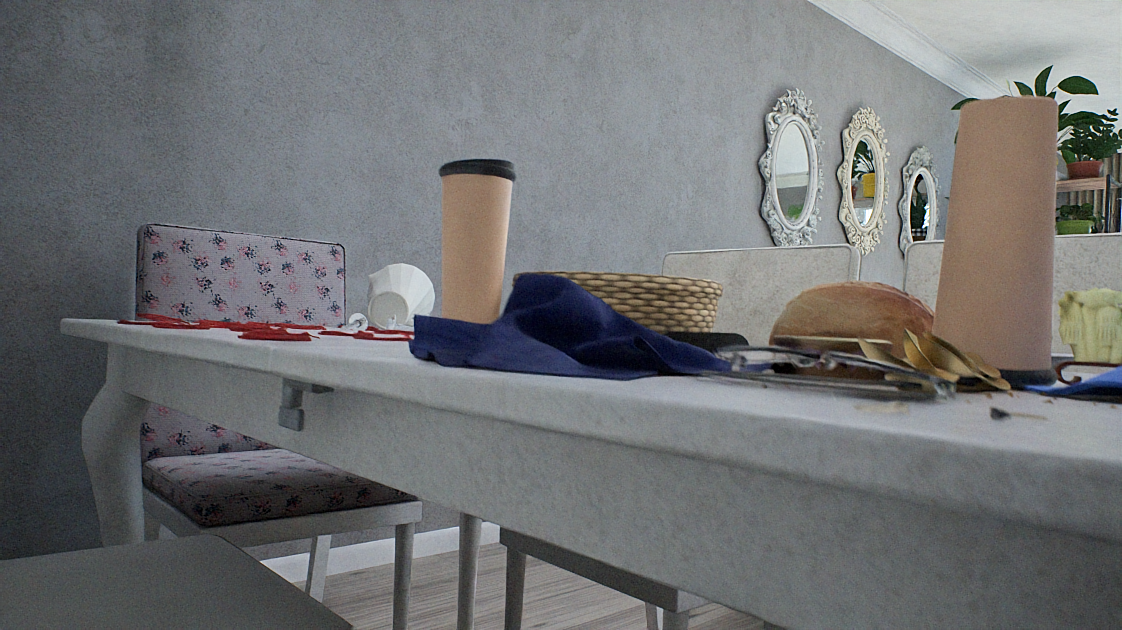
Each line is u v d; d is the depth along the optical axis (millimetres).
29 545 1701
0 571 932
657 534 435
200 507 1379
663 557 431
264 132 2210
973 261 545
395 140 2496
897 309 641
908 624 333
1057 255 1245
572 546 483
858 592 350
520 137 2846
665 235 3415
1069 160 5261
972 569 316
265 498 1443
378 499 1596
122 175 1807
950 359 425
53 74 1711
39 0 1691
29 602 834
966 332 548
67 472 1746
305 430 757
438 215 2613
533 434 514
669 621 1213
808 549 368
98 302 1780
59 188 1724
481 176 837
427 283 1621
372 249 2449
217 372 934
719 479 407
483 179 838
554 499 497
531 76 2875
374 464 660
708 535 410
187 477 1508
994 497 248
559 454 495
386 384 520
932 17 4642
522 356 495
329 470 1618
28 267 1688
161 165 2030
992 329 538
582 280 827
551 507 499
